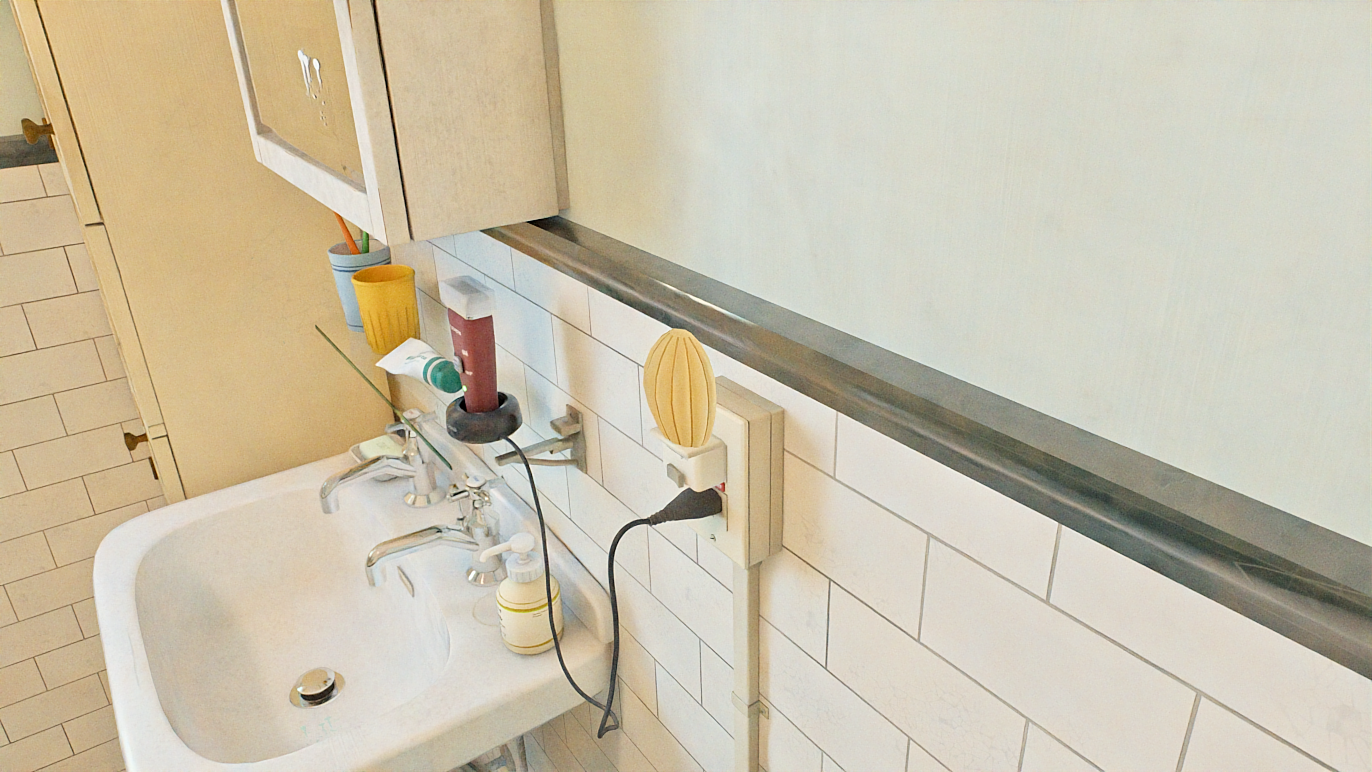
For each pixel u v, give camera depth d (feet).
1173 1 1.126
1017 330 1.446
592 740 3.534
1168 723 1.361
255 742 3.240
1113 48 1.203
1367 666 1.098
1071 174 1.299
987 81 1.372
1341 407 1.091
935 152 1.487
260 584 3.937
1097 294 1.315
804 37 1.661
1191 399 1.241
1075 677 1.484
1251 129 1.092
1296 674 1.182
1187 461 1.270
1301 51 1.029
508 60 2.336
